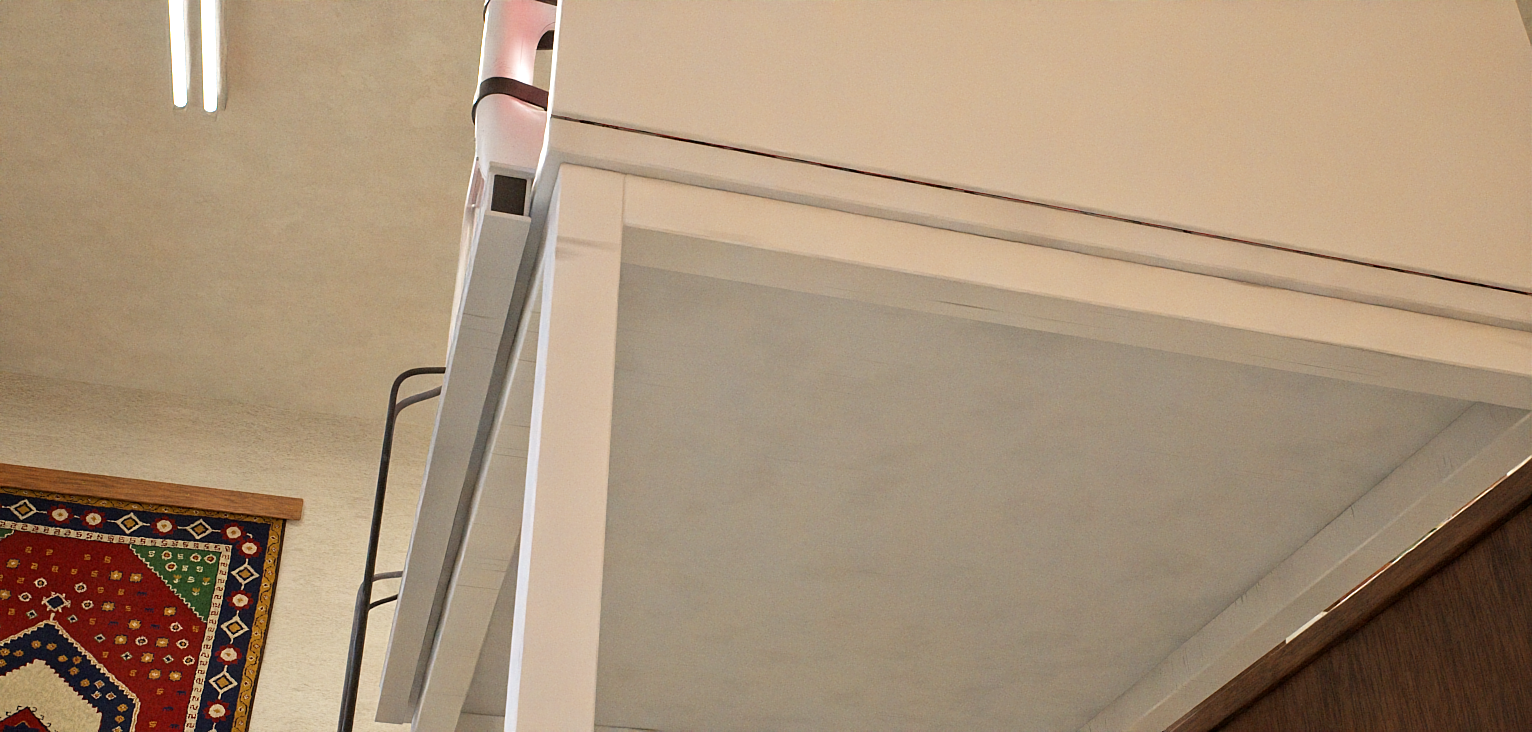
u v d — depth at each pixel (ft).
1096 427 4.287
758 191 3.460
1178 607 5.232
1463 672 5.088
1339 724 5.683
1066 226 3.629
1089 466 4.460
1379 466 4.473
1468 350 3.830
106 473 16.694
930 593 5.130
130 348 16.629
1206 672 5.337
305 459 17.365
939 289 3.533
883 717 6.020
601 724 6.057
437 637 5.182
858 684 5.751
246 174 14.349
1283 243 3.770
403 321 16.263
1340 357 3.770
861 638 5.417
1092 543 4.849
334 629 16.487
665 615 5.253
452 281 15.705
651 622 5.297
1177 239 3.705
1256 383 4.112
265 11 12.708
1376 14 4.320
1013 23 3.900
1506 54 4.389
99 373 17.015
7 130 13.842
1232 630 5.177
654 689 5.776
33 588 15.792
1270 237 3.765
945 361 4.016
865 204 3.502
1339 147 3.998
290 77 13.328
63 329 16.334
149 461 16.885
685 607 5.203
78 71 13.250
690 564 4.945
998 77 3.789
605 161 3.374
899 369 4.045
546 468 2.990
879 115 3.618
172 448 17.027
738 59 3.587
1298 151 3.948
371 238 15.130
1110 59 3.931
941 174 3.578
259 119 13.750
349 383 17.214
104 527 16.293
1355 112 4.085
